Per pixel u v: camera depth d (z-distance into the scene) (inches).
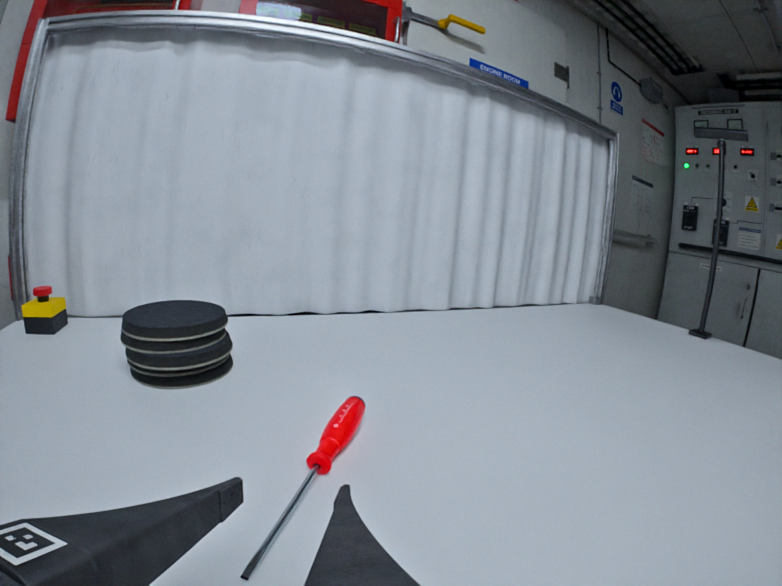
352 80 28.45
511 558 7.80
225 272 27.38
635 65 65.72
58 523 2.29
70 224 21.31
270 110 26.42
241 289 28.60
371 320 30.51
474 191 35.65
